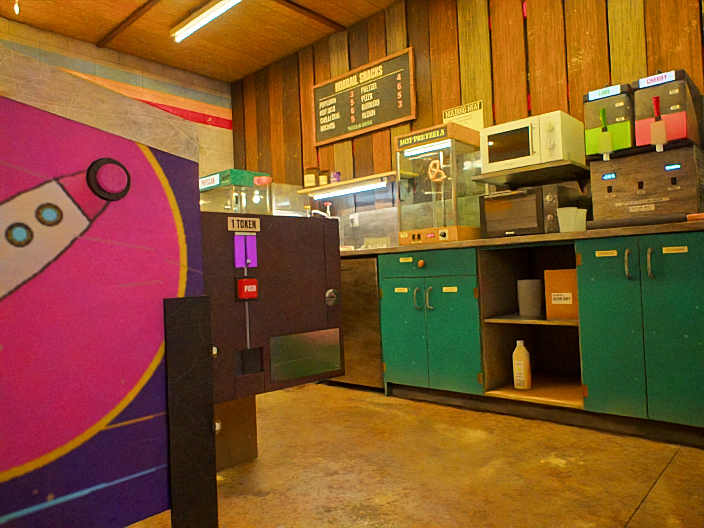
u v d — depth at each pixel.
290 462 2.066
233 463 2.048
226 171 4.429
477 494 1.702
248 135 5.048
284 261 0.758
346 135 4.119
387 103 3.843
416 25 3.685
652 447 2.060
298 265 0.775
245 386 0.704
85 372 0.456
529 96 3.155
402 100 3.749
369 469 1.957
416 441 2.254
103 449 0.465
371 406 2.871
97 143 0.473
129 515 0.479
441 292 2.798
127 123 0.494
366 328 3.206
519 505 1.611
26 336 0.424
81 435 0.451
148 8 3.694
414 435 2.336
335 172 4.011
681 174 2.228
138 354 0.492
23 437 0.419
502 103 3.249
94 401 0.461
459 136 2.973
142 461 0.490
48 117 0.443
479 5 3.348
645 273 2.129
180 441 0.515
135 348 0.490
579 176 2.893
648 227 2.102
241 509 1.666
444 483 1.801
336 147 4.240
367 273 3.195
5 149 0.419
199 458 0.530
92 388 0.460
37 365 0.429
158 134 0.517
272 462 2.074
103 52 4.303
